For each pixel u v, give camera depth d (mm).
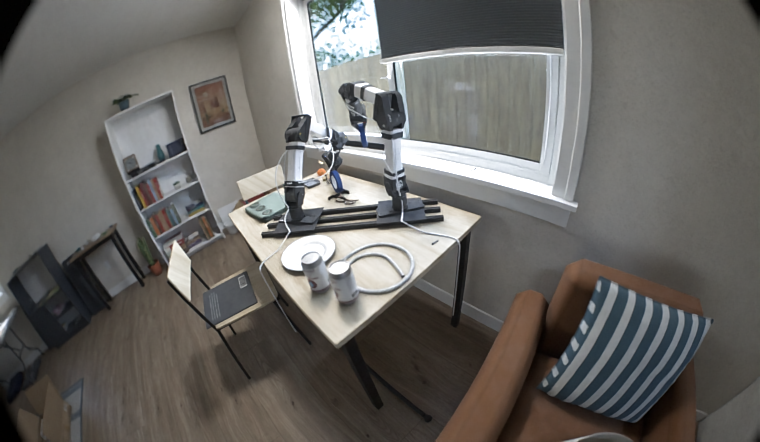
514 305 791
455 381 1094
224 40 1936
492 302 1252
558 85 647
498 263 1111
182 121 1990
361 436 897
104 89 1134
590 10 370
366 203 1186
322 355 1300
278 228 1027
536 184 857
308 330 1458
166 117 1816
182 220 2188
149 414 804
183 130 2037
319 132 1074
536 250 929
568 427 481
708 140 279
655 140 427
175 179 2130
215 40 1860
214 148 2394
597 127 558
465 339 1299
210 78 2032
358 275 772
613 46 393
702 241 379
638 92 407
